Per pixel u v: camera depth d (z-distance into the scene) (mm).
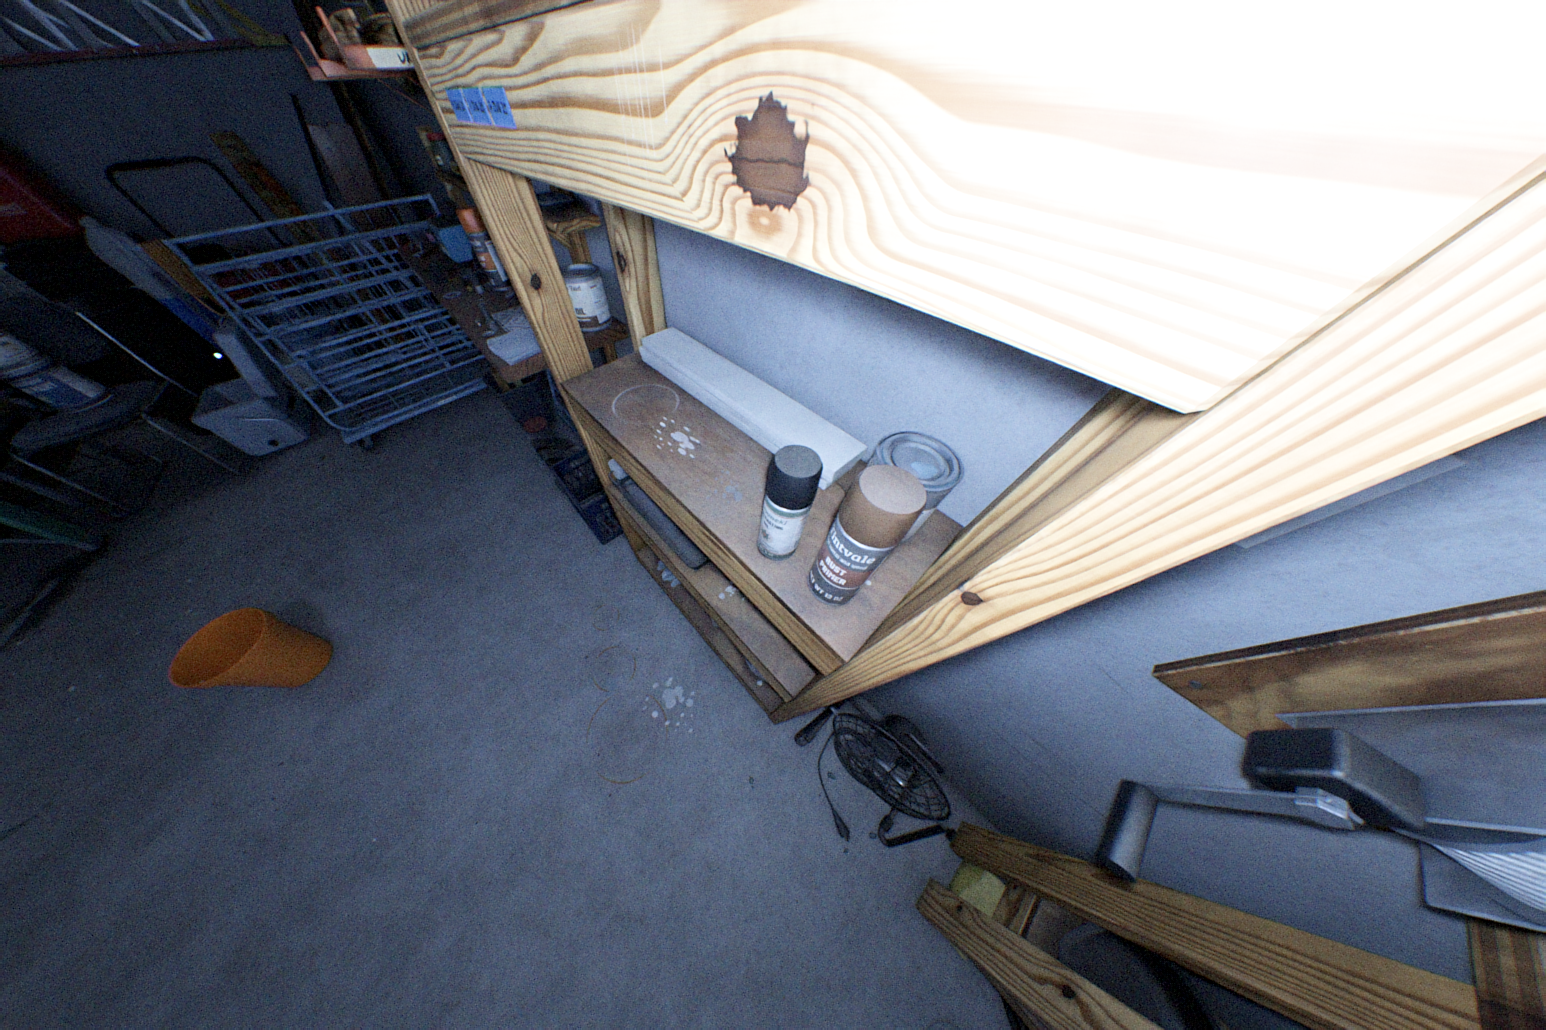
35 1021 731
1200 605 337
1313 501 87
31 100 1595
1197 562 321
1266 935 393
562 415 2030
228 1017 745
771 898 878
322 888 877
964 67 93
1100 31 75
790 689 698
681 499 532
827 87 118
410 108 1364
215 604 1361
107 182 1842
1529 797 188
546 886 889
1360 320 70
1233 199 74
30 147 1657
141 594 1386
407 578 1436
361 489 1742
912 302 138
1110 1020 443
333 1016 750
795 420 562
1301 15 59
